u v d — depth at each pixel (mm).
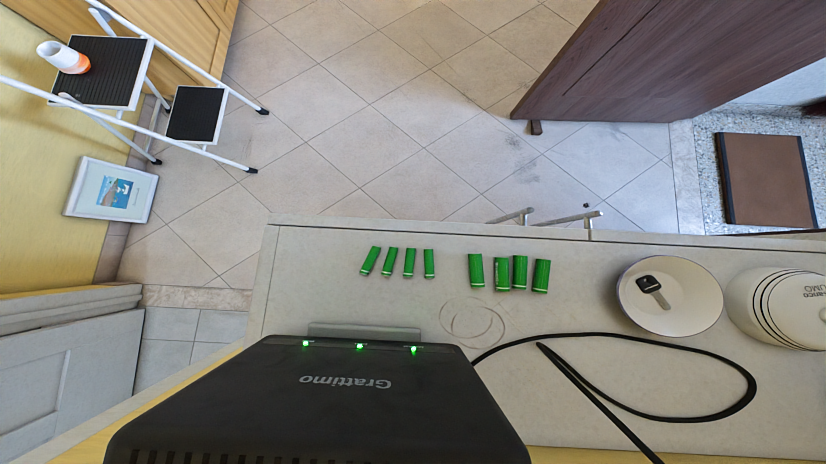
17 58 773
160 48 842
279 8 1330
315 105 1238
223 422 124
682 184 1181
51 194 874
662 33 734
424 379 177
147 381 1027
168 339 1055
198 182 1169
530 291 280
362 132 1215
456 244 288
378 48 1293
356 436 120
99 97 733
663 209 1160
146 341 1053
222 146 1199
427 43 1300
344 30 1310
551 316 275
